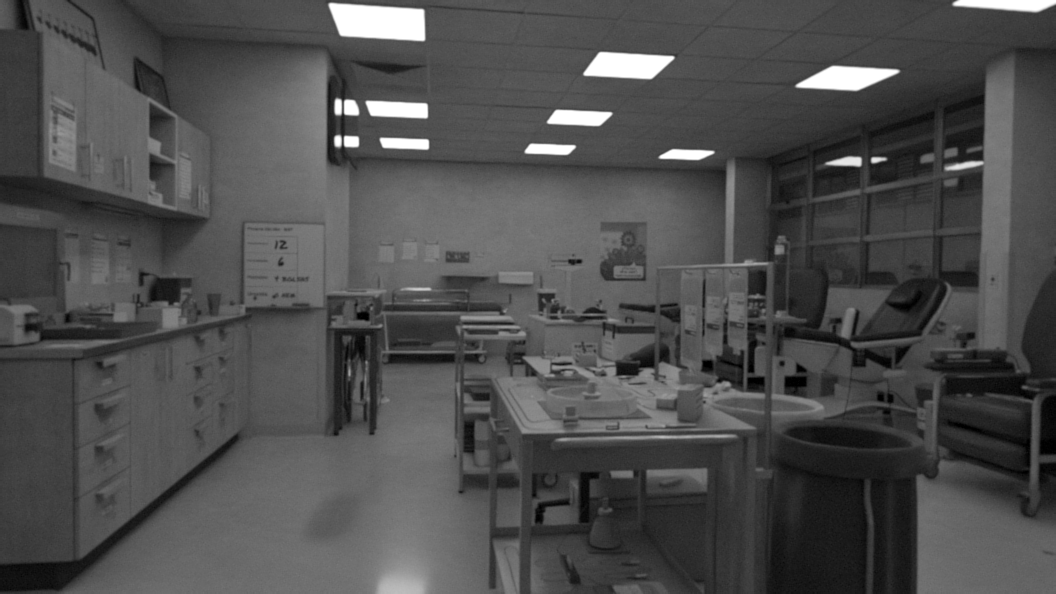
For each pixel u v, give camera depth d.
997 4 4.140
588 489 2.526
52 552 2.612
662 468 1.737
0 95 2.808
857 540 1.689
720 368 7.015
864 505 1.690
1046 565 2.969
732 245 9.533
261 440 5.016
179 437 3.660
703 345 7.806
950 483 4.159
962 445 3.967
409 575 2.793
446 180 10.088
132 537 3.155
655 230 10.558
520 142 8.646
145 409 3.221
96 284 3.976
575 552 2.275
